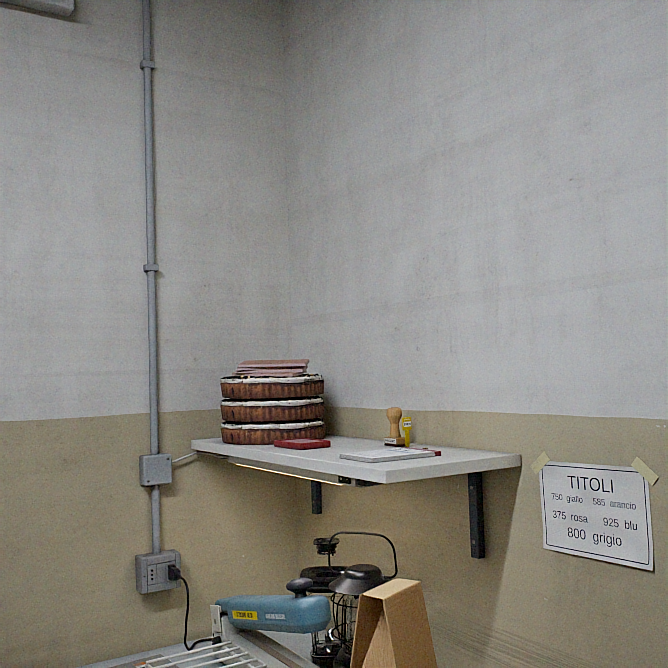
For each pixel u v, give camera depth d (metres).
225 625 1.629
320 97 1.888
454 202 1.463
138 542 1.754
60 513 1.664
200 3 1.927
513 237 1.332
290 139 2.018
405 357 1.593
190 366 1.851
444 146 1.489
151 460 1.746
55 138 1.708
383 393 1.659
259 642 1.570
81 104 1.745
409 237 1.582
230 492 1.888
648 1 1.105
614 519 1.151
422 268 1.546
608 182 1.163
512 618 1.332
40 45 1.703
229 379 1.701
